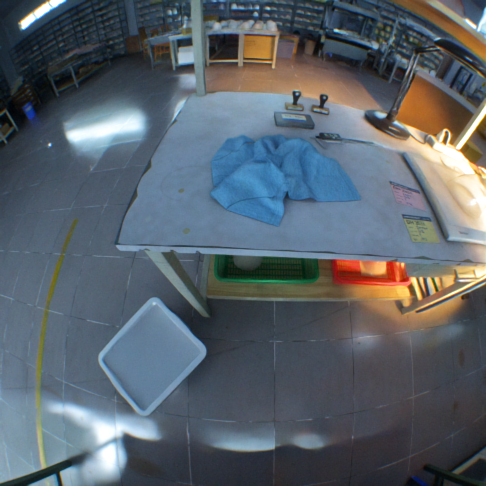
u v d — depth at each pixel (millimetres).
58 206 1290
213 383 935
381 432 848
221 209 392
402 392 954
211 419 851
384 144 569
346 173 472
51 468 375
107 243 1194
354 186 455
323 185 440
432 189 470
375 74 3850
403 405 918
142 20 3222
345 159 497
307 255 379
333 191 435
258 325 1084
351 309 1160
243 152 453
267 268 1029
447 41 186
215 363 980
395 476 698
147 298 1081
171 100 2084
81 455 587
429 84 1491
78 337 915
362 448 807
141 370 747
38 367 758
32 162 1568
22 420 536
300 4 3434
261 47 2630
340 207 421
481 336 1118
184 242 357
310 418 890
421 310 1121
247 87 2323
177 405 860
